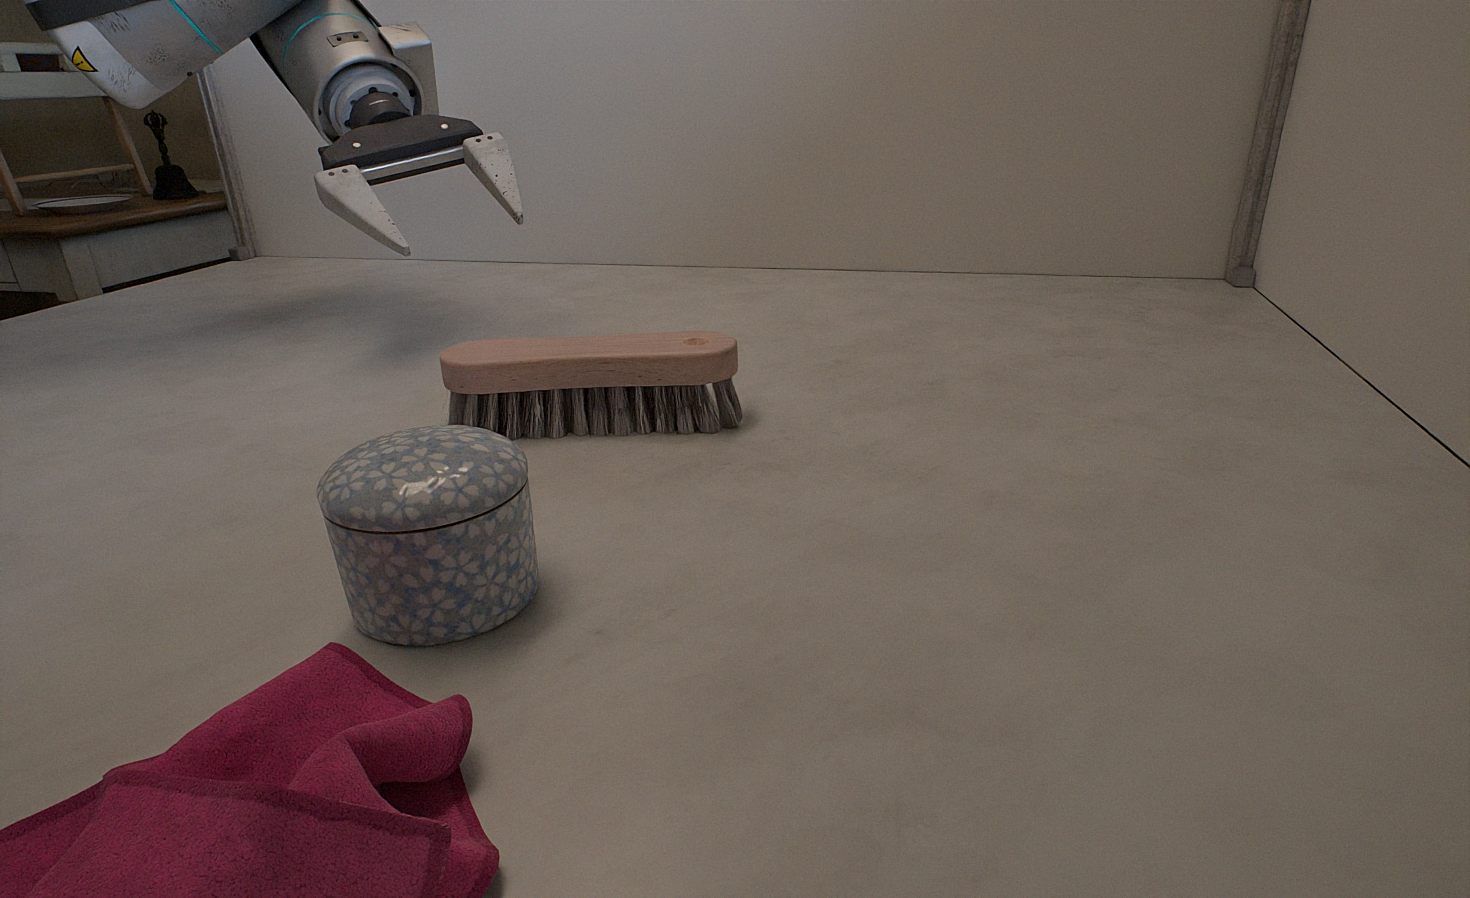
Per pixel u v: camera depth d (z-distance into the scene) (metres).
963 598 0.392
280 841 0.226
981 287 0.940
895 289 0.945
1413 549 0.417
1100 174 0.930
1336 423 0.562
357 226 0.675
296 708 0.300
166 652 0.373
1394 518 0.446
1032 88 0.914
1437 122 0.566
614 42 1.009
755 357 0.735
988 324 0.805
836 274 1.024
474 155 0.727
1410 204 0.591
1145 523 0.449
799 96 0.979
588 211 1.101
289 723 0.296
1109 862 0.260
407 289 1.025
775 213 1.039
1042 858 0.262
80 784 0.303
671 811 0.283
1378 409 0.582
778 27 0.956
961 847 0.267
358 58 0.722
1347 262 0.682
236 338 0.846
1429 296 0.557
